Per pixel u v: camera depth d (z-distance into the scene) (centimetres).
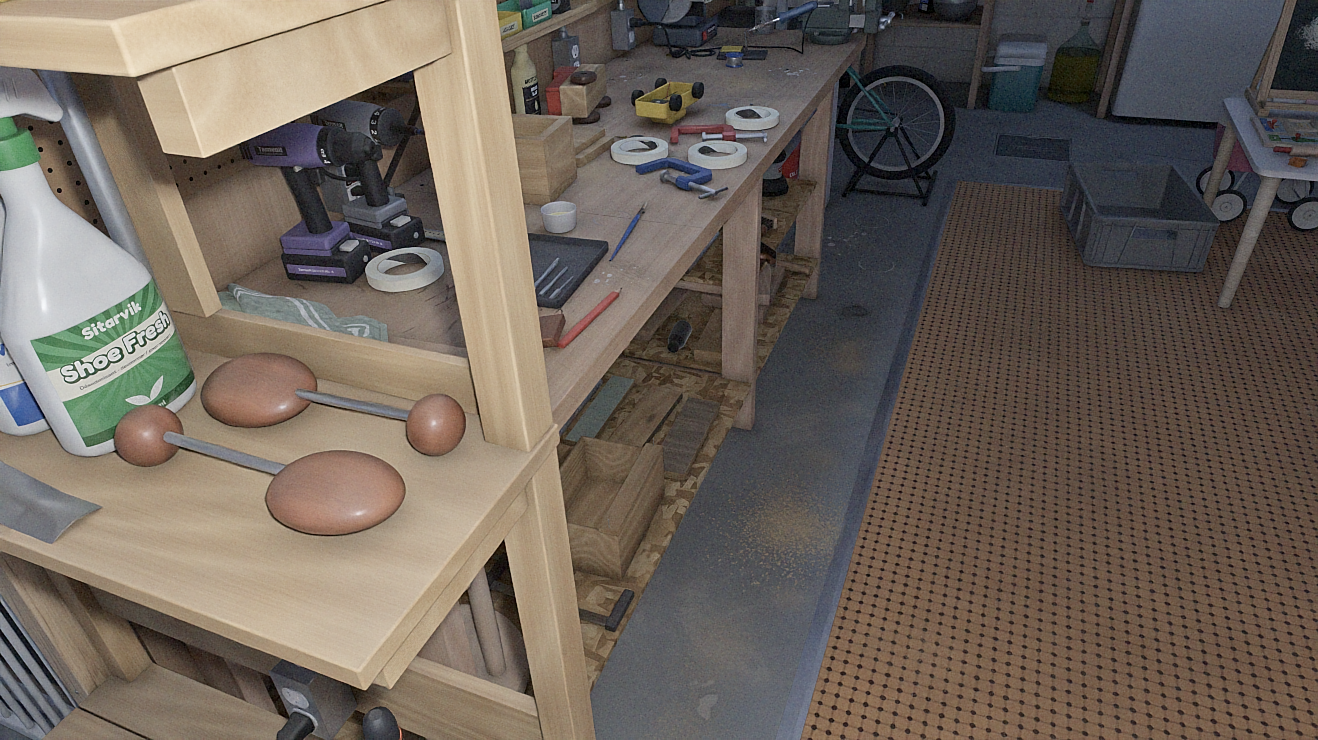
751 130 179.9
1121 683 164.7
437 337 112.9
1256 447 221.4
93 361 58.4
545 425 61.4
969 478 216.3
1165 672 166.4
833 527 204.5
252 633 47.5
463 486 57.0
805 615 182.8
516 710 84.5
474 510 55.0
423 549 52.2
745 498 214.6
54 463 61.2
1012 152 414.6
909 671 169.1
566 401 100.8
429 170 167.9
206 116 31.6
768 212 255.7
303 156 116.9
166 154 112.9
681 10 233.8
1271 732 154.9
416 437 57.4
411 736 140.8
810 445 231.3
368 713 77.5
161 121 31.7
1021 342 269.0
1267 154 262.5
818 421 240.1
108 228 62.7
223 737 113.1
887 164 408.0
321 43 36.2
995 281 303.5
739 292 214.7
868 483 216.3
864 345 272.7
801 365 264.6
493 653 146.5
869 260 323.2
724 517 209.2
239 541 53.5
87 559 52.8
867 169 383.0
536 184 148.3
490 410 59.0
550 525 65.4
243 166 124.8
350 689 96.5
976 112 469.2
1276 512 201.4
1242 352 258.7
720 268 225.8
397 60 40.8
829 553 197.6
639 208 146.9
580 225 141.9
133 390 61.5
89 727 115.3
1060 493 210.2
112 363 59.7
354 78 38.4
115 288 59.1
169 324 64.2
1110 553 192.9
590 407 219.6
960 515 205.3
